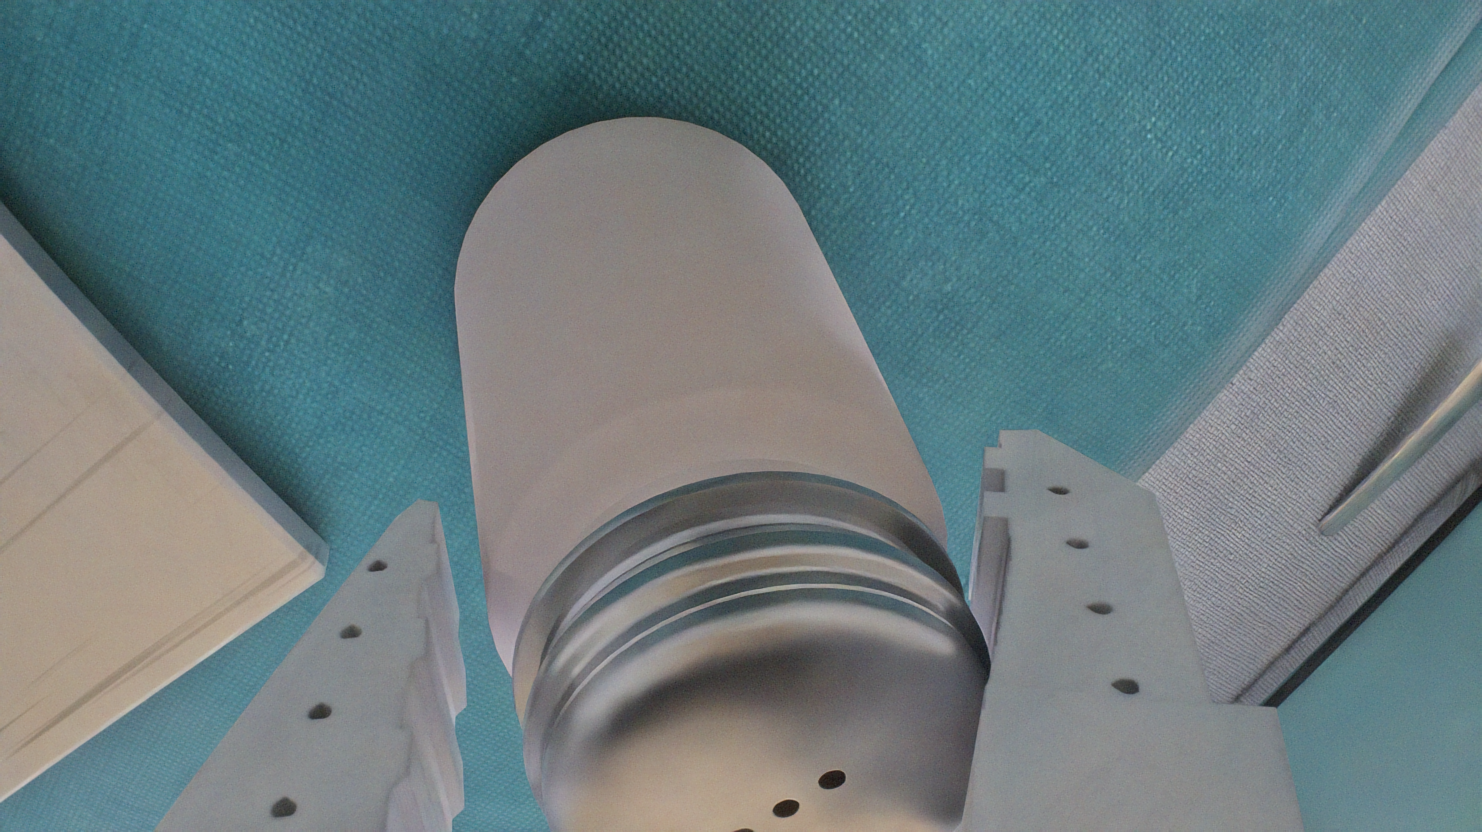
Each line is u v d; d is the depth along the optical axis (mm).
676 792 77
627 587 78
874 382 109
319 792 67
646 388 95
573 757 76
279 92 150
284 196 158
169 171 152
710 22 157
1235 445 218
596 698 74
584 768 76
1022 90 170
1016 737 56
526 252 129
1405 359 217
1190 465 218
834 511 86
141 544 169
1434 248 204
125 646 178
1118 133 176
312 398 174
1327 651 248
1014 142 174
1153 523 94
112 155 149
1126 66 171
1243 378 210
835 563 78
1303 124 181
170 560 172
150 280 160
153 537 169
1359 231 198
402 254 166
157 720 200
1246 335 201
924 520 102
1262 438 219
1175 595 83
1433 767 213
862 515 87
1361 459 228
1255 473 223
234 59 147
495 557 97
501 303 126
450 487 187
